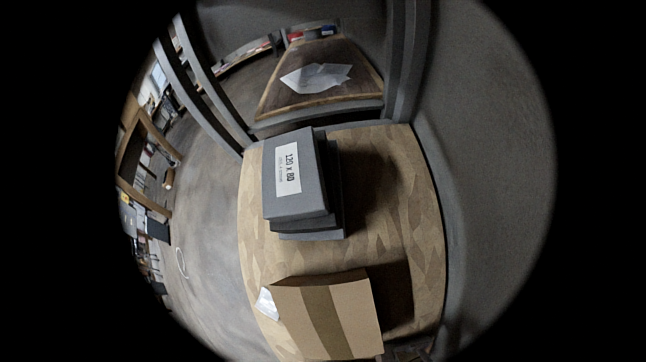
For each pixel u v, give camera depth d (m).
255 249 0.293
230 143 0.398
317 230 0.210
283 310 0.147
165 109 1.222
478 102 0.138
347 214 0.318
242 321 0.247
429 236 0.268
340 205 0.259
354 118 0.671
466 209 0.215
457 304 0.121
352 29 0.753
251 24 0.172
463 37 0.082
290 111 0.506
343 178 0.355
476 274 0.118
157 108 0.944
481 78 0.103
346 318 0.137
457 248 0.225
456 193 0.257
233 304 0.302
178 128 1.205
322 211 0.167
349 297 0.159
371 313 0.138
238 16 0.123
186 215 0.530
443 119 0.270
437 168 0.340
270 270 0.267
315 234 0.240
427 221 0.285
